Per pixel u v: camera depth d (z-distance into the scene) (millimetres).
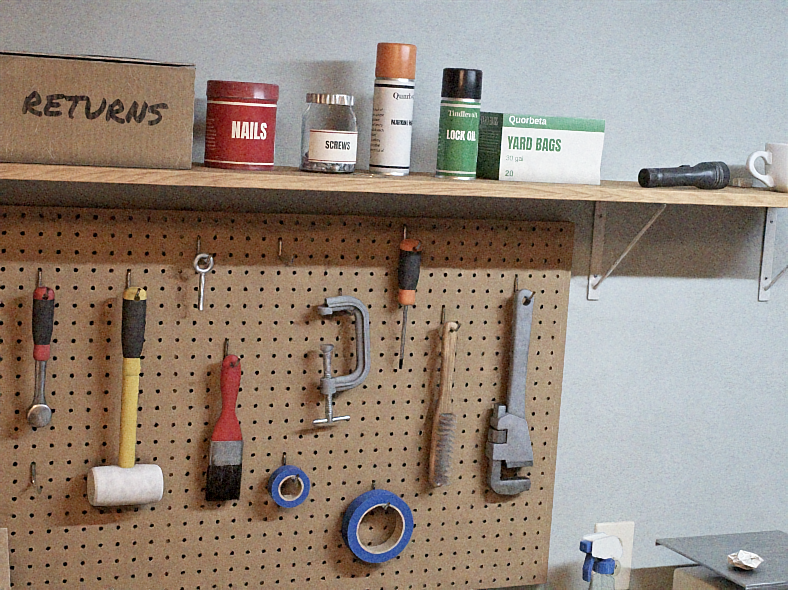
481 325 2429
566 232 2468
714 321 2642
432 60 2354
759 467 2728
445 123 2201
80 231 2145
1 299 2114
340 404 2348
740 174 2620
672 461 2648
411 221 2352
